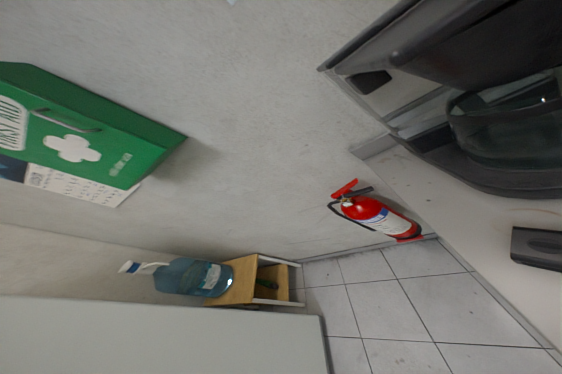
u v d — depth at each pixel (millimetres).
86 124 353
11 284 836
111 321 555
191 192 704
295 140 496
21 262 901
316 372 778
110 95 408
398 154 453
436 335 725
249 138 494
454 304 757
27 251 940
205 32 316
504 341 623
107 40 328
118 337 539
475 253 231
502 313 667
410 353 733
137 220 909
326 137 486
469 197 283
